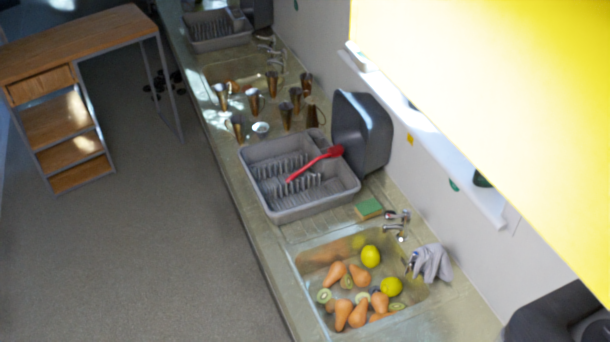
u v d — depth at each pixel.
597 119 0.334
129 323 2.562
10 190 3.333
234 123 2.157
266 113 2.401
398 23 0.559
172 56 4.635
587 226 0.371
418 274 1.698
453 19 0.461
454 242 1.711
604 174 0.342
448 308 1.589
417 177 1.841
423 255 1.559
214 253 2.905
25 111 3.232
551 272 1.260
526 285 1.379
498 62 0.419
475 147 0.488
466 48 0.456
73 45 2.849
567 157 0.373
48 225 3.085
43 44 2.883
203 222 3.087
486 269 1.561
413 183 1.885
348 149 2.161
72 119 3.141
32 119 3.159
